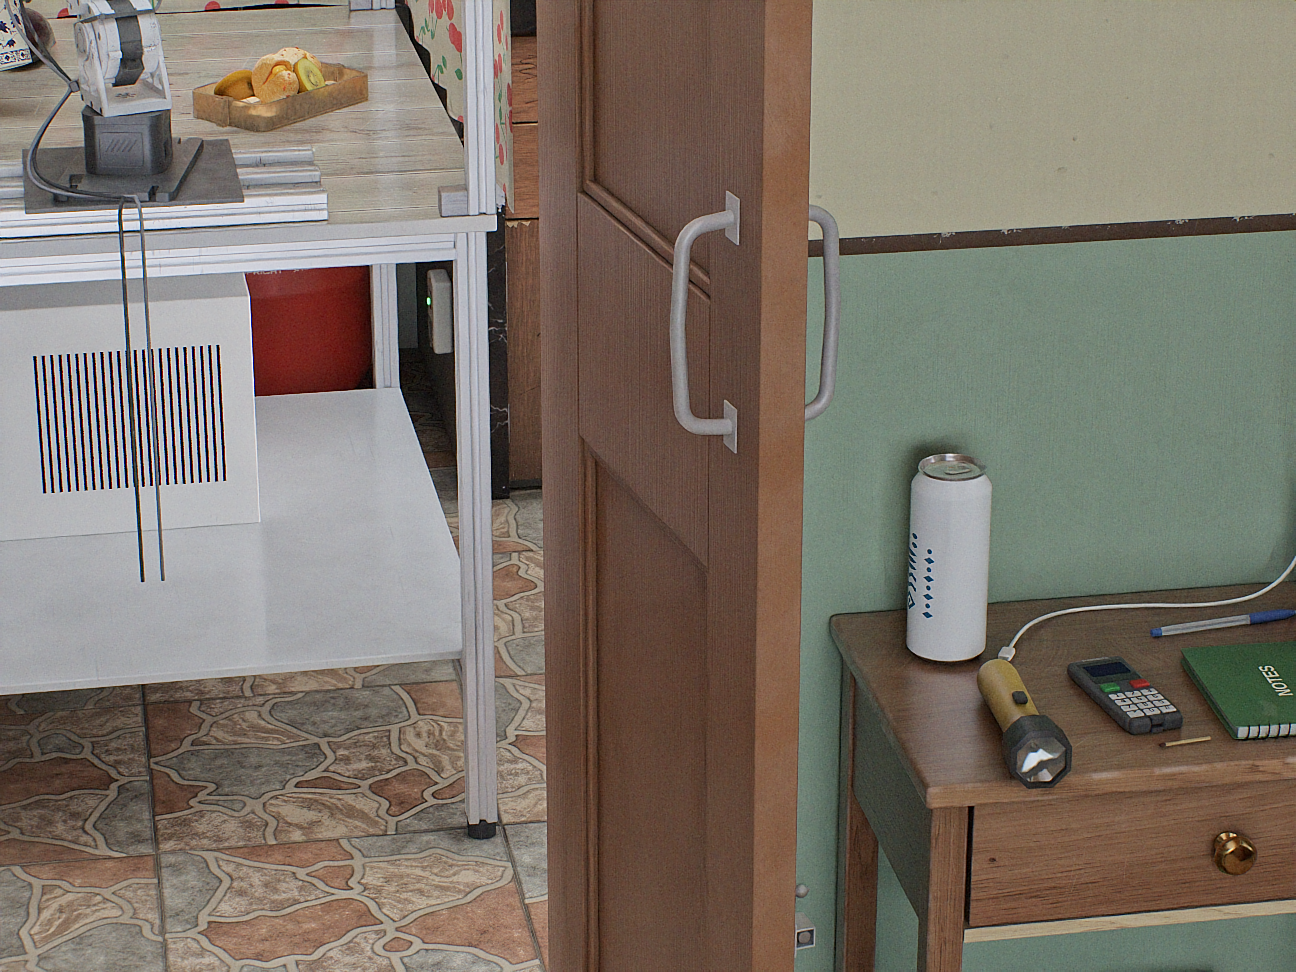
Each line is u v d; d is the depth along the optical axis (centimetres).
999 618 281.4
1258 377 281.4
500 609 444.2
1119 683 266.5
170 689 421.1
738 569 229.9
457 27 385.0
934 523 267.7
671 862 255.8
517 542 465.5
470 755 379.5
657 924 261.2
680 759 250.6
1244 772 256.7
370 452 435.1
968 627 271.1
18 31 361.8
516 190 465.4
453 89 388.9
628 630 258.5
